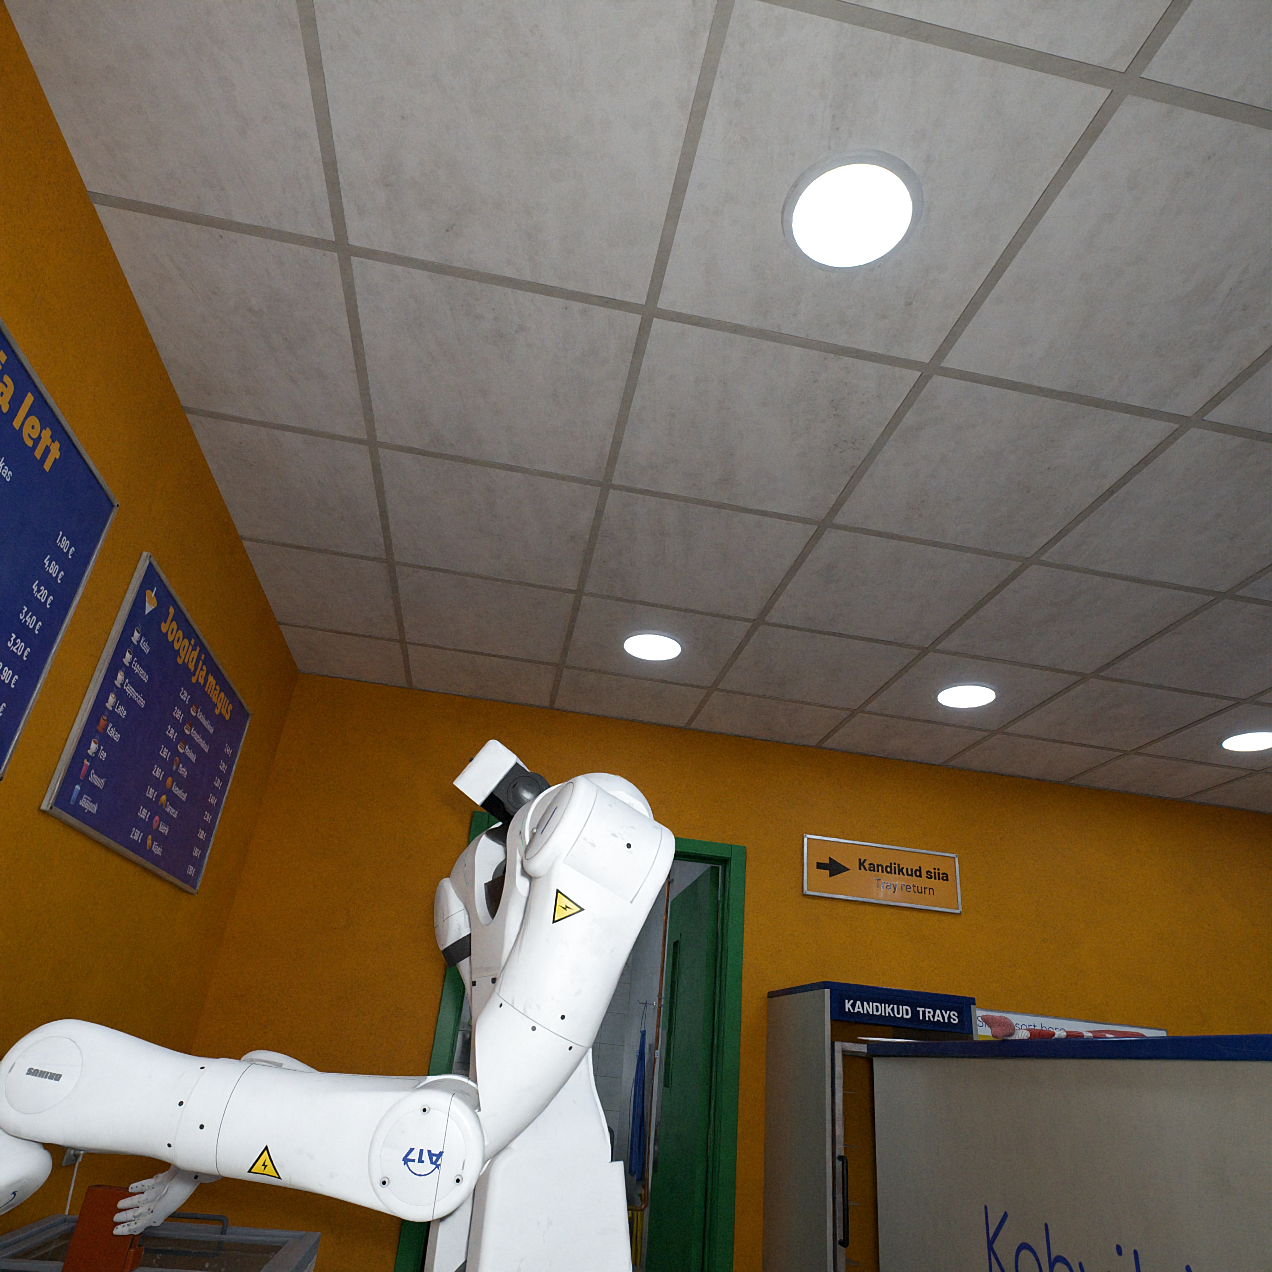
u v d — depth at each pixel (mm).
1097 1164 1129
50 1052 674
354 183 1535
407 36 1303
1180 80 1264
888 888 3662
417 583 2843
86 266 1632
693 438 2073
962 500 2197
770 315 1719
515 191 1521
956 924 3662
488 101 1382
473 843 1044
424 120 1419
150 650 2138
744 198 1495
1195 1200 974
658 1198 3820
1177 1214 995
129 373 1853
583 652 3211
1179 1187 998
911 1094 1621
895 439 2013
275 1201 2853
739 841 3649
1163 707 3200
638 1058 5135
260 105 1421
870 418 1958
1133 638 2756
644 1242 4529
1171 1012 3664
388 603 2991
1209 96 1277
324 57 1342
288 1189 2872
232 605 2704
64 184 1526
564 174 1484
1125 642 2784
